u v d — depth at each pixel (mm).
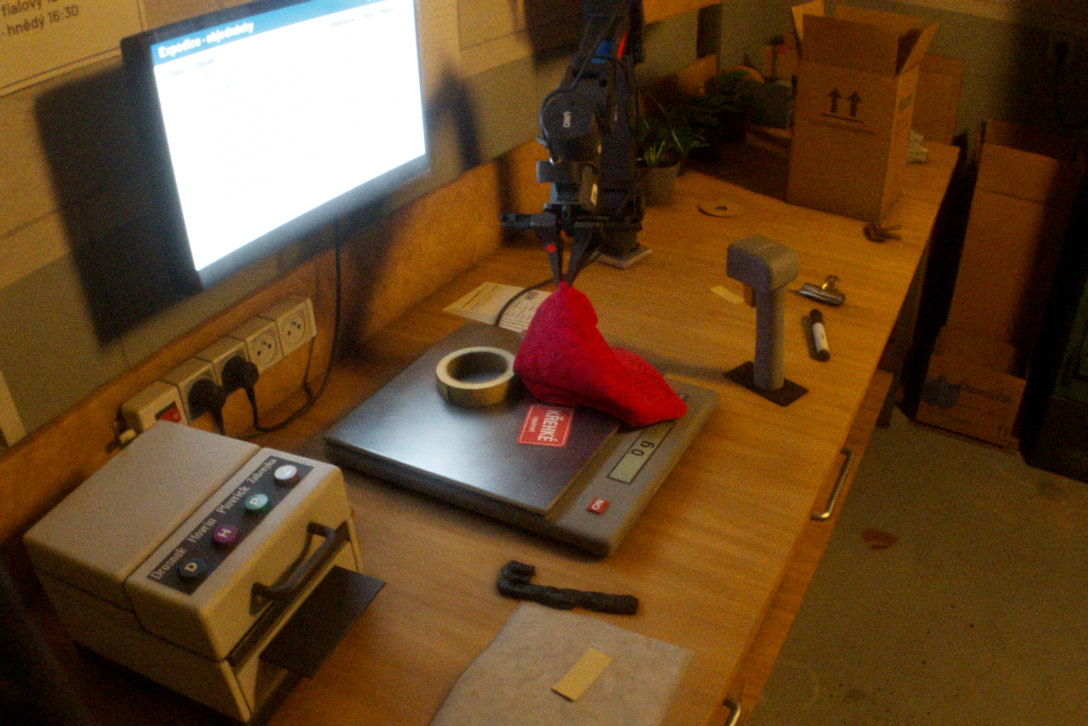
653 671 776
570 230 1023
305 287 1123
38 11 705
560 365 1010
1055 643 1910
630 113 1276
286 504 713
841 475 1148
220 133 826
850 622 2004
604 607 833
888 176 1585
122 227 903
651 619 827
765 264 1026
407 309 1346
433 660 792
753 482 989
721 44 2423
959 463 2484
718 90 2097
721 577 870
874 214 1617
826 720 1783
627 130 1295
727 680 767
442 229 1364
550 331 1017
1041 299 2439
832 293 1336
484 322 1306
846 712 1796
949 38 2438
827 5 2570
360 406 1054
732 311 1323
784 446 1043
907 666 1887
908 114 1605
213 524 694
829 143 1588
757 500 964
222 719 711
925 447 2551
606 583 867
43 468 828
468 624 827
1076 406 2281
